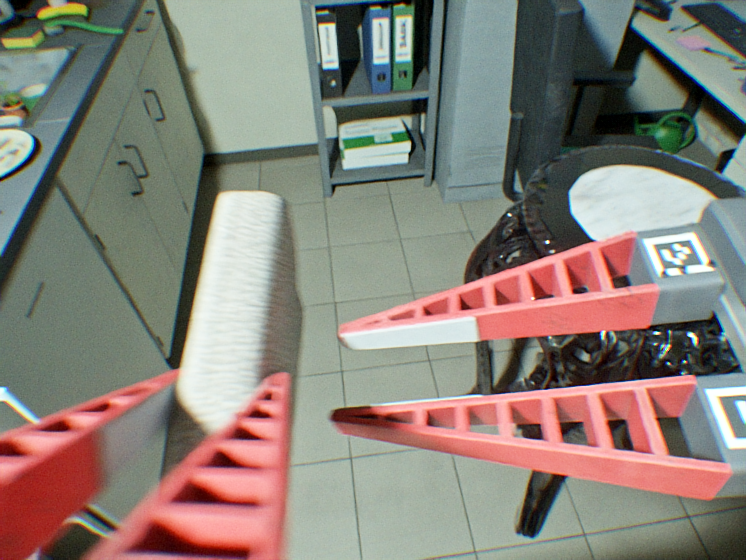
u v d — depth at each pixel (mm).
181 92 2114
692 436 156
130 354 1318
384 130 2291
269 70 2181
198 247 2113
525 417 173
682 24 1714
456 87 1812
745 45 1554
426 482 1429
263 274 177
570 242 770
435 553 1305
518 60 1375
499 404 165
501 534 1328
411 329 198
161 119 1749
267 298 175
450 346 1736
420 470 1453
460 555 1298
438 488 1417
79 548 1135
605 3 1635
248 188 2369
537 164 1225
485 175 2123
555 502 1377
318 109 1963
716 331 969
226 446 110
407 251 2051
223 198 195
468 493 1403
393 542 1326
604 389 157
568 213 814
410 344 207
